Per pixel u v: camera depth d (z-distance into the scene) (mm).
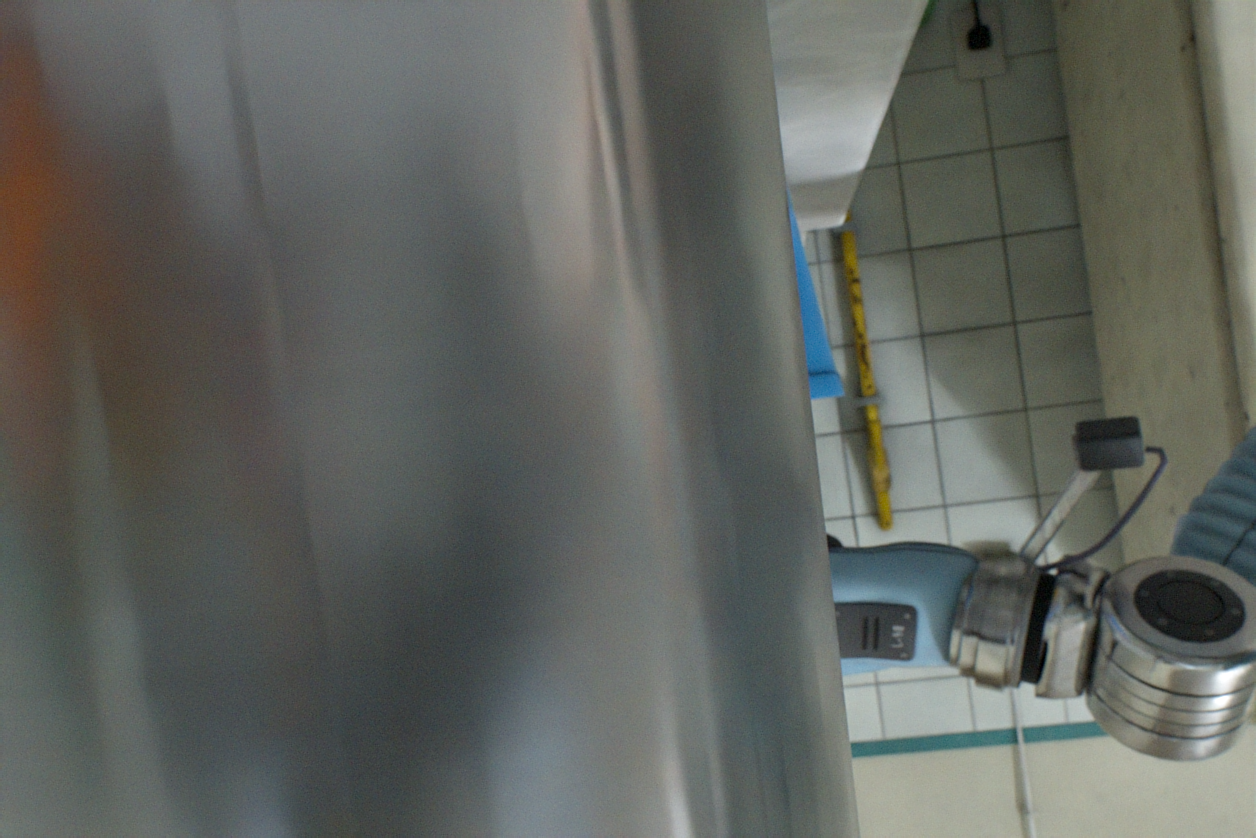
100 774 113
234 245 107
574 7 118
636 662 119
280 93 107
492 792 112
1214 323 1264
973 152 1815
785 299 147
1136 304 1516
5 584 115
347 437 109
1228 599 447
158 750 111
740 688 129
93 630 111
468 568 112
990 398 1829
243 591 109
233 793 110
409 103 109
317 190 107
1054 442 1819
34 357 110
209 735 110
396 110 109
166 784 111
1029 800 1835
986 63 1799
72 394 110
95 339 108
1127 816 1840
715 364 129
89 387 109
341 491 109
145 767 111
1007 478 1832
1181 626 439
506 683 113
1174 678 434
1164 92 1315
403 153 109
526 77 114
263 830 110
